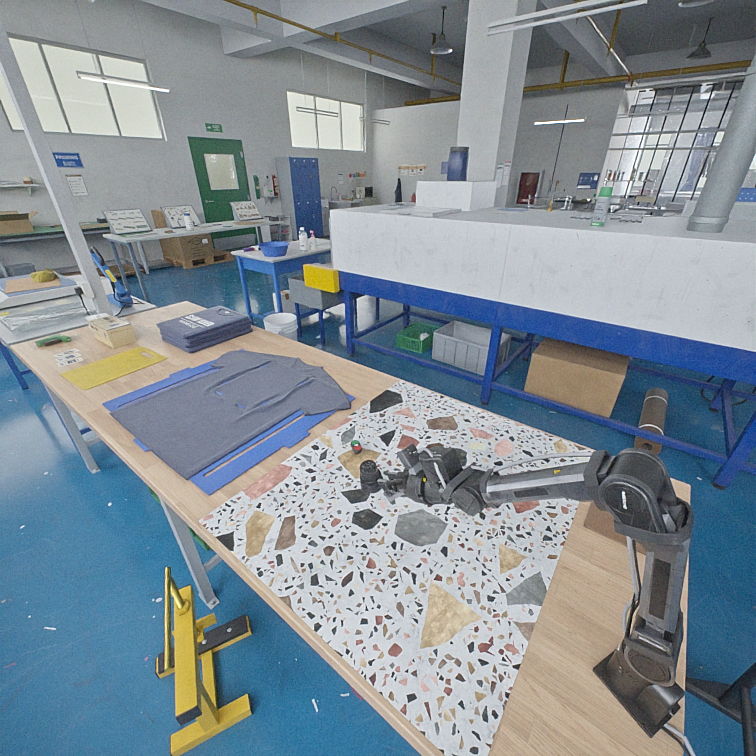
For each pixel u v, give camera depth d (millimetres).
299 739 1158
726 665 1333
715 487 2080
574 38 6146
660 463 488
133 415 1268
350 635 677
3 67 1543
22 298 2382
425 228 2483
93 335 1913
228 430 1195
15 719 1200
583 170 10569
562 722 571
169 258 6937
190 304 2358
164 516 1906
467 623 695
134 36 5929
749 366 1750
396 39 8045
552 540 852
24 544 1762
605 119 9847
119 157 6240
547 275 2134
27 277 2756
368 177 10813
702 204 1838
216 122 7284
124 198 6467
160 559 1695
